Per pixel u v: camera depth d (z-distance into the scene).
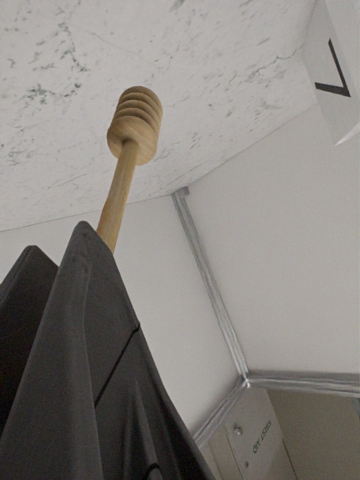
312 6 0.291
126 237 0.792
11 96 0.239
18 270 0.065
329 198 0.660
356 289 0.671
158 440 0.060
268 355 0.894
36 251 0.072
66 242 0.670
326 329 0.745
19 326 0.061
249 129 0.608
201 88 0.356
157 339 0.778
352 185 0.622
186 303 0.885
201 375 0.853
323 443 1.479
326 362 0.769
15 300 0.062
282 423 1.623
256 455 1.236
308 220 0.705
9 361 0.057
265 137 0.724
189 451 0.062
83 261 0.057
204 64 0.309
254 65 0.355
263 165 0.747
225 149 0.686
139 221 0.838
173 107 0.375
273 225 0.772
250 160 0.768
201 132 0.508
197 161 0.688
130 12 0.208
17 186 0.410
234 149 0.722
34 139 0.314
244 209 0.819
